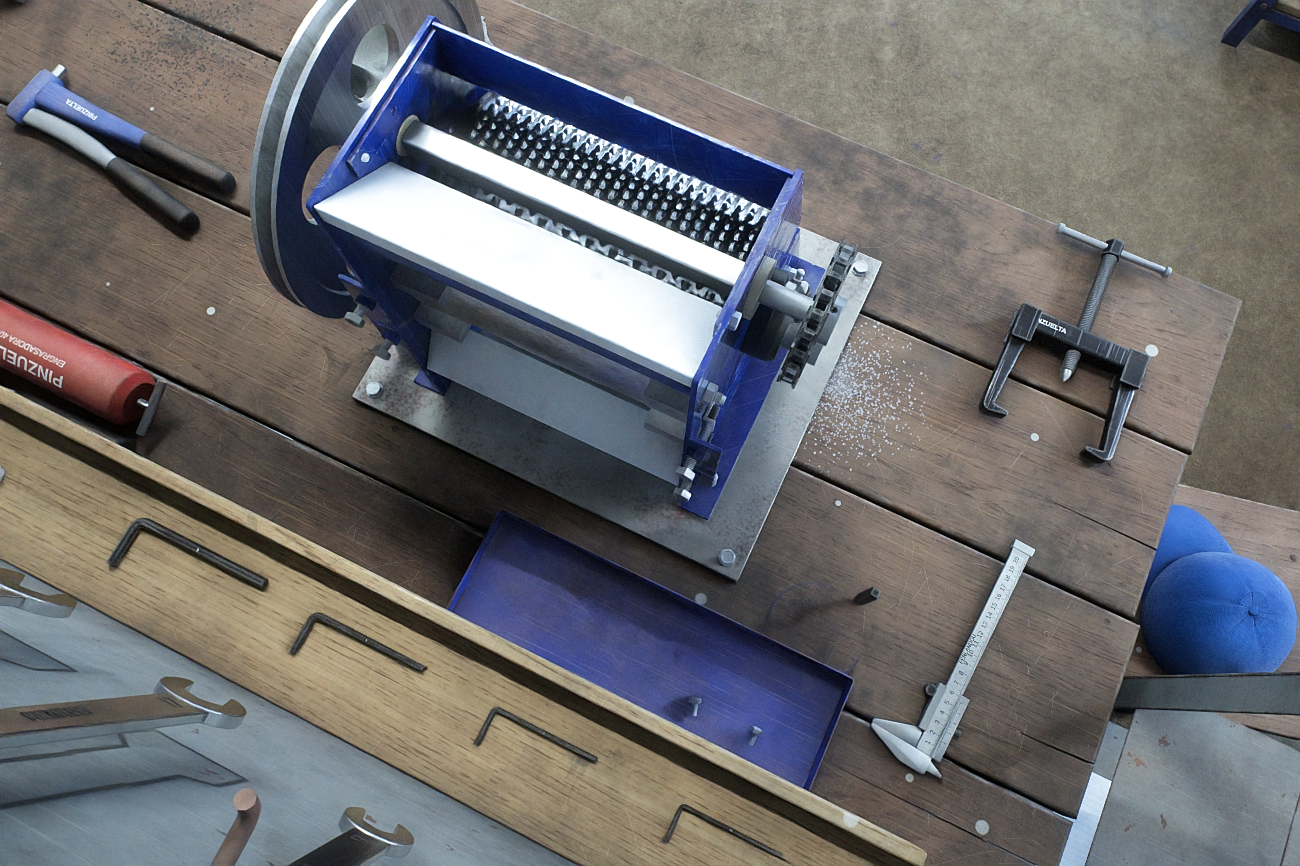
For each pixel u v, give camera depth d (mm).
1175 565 1248
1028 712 826
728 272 581
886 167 976
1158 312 931
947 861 792
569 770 569
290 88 620
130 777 339
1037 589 855
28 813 271
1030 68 2039
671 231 589
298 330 925
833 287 539
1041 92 2022
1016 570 853
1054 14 2078
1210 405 1827
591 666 835
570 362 701
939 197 966
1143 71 2037
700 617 847
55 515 612
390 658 587
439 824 490
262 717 531
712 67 2039
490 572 858
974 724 823
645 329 541
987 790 808
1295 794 882
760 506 868
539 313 537
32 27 1023
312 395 906
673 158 597
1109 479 884
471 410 894
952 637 843
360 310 679
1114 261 928
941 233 955
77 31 1021
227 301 934
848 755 816
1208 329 926
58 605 416
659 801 564
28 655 426
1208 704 785
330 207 551
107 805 305
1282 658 1193
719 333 524
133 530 604
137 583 600
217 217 959
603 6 2083
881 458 889
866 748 817
